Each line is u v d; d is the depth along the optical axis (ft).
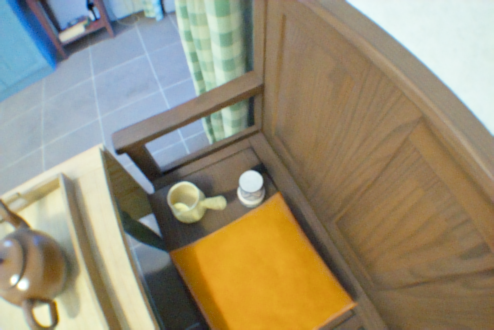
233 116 2.970
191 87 5.361
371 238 1.740
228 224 2.334
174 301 3.399
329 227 2.386
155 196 2.629
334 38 1.229
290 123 2.221
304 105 1.855
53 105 5.207
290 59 1.736
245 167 2.803
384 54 0.966
